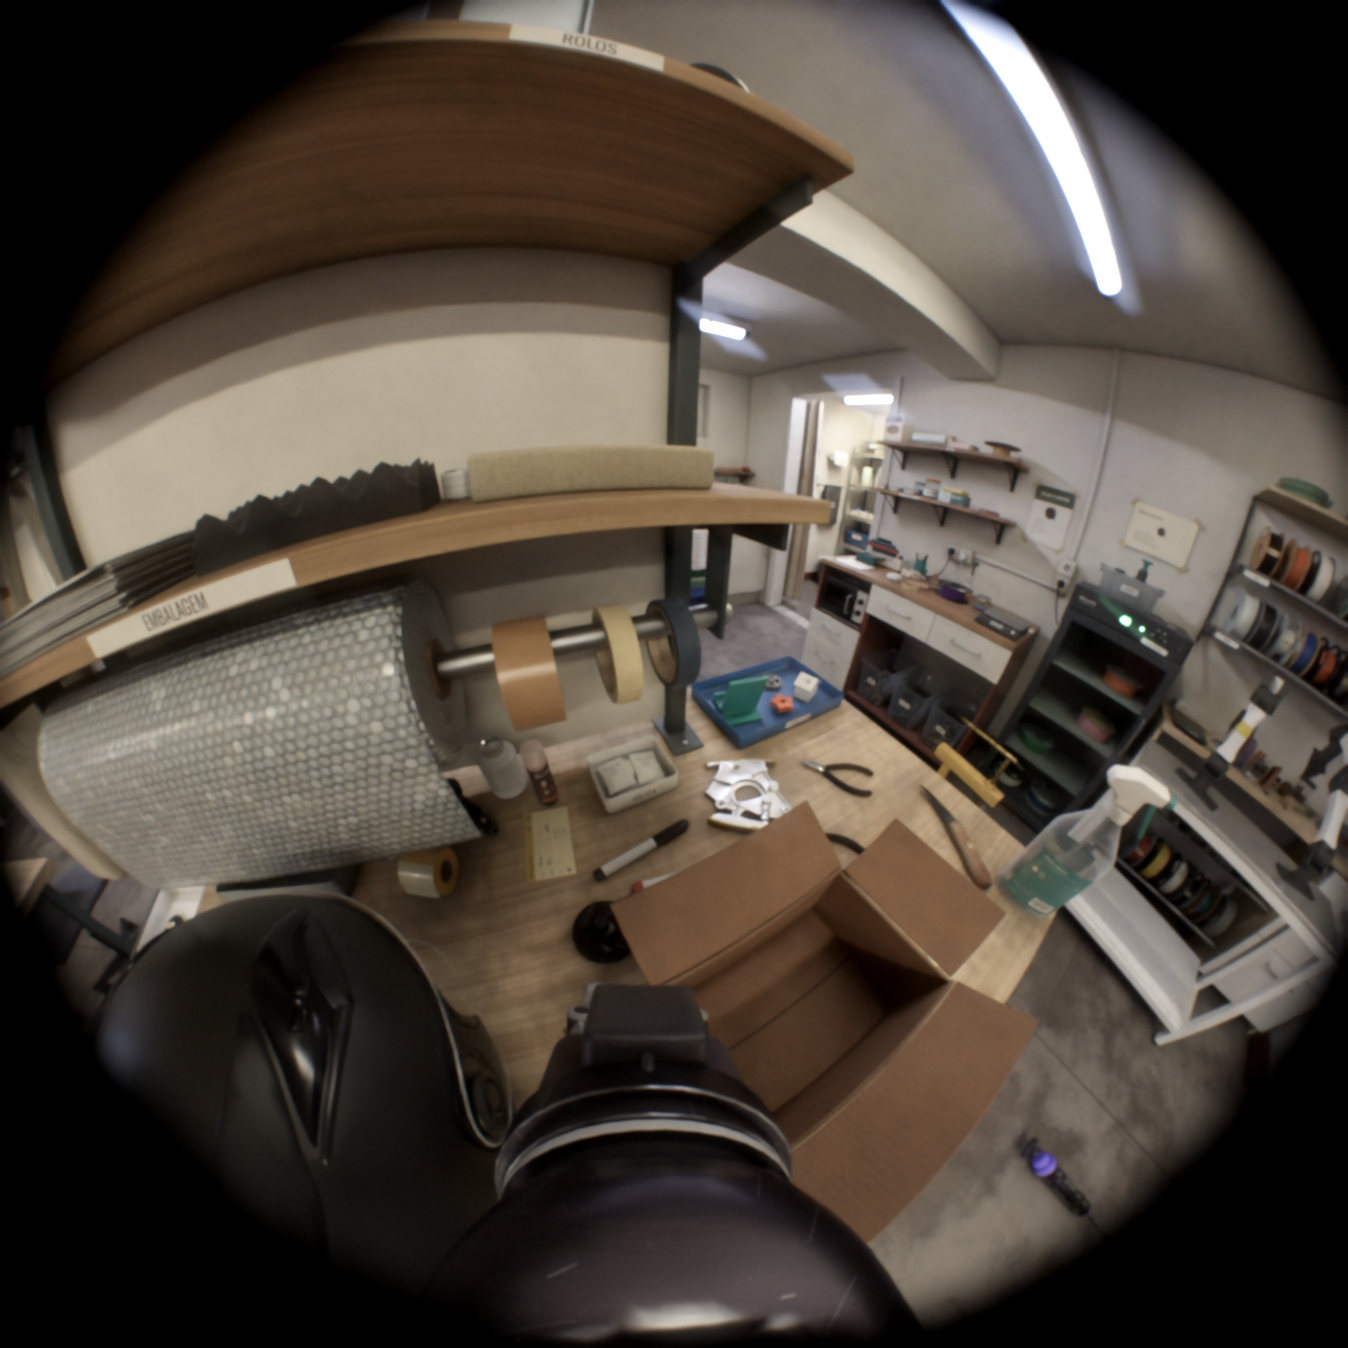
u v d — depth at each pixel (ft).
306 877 0.885
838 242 1.917
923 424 5.322
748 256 2.277
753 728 1.983
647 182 0.408
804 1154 0.291
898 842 0.901
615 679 1.004
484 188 0.335
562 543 1.233
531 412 0.948
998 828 1.306
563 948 0.945
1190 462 1.630
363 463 0.764
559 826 1.381
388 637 0.597
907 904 0.775
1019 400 3.569
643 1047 0.179
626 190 0.433
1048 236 1.004
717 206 0.499
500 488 0.581
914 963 0.687
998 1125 0.989
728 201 0.476
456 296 0.631
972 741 5.056
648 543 1.392
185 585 0.265
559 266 0.704
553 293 0.753
